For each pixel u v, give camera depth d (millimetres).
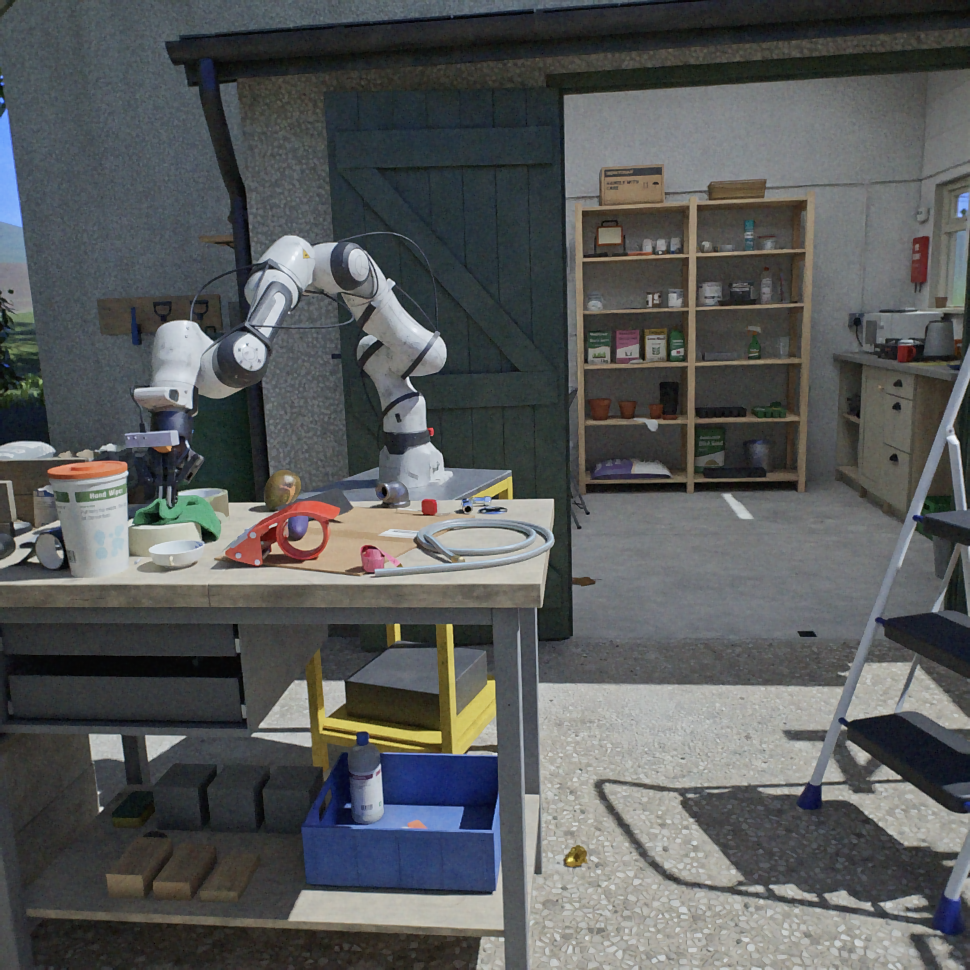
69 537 1418
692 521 5177
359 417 3133
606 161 5966
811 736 2567
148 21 6114
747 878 1943
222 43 2786
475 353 3139
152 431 1612
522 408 3188
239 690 1503
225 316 6462
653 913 1842
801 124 5791
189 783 1848
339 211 3017
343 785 1894
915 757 1953
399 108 2967
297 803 1810
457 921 1545
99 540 1420
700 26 2671
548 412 3197
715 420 5833
